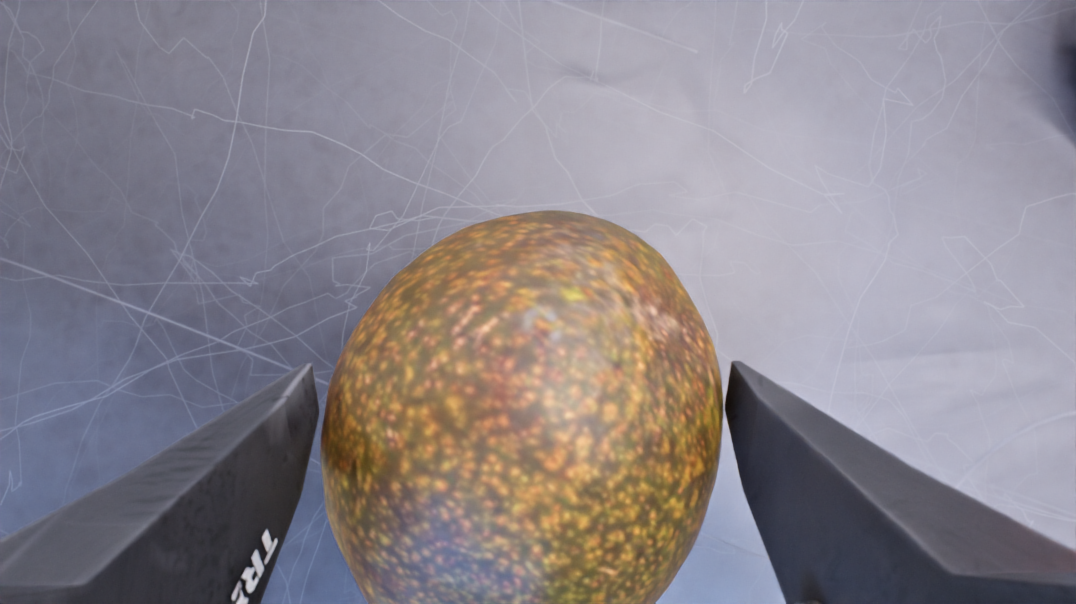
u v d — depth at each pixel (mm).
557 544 101
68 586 68
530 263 109
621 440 101
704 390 116
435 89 177
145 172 179
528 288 105
